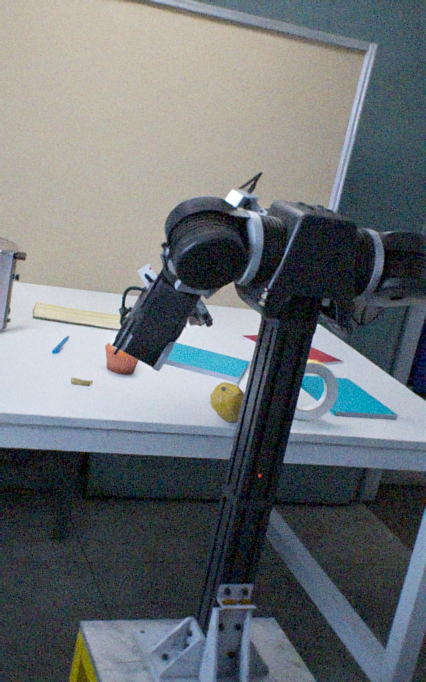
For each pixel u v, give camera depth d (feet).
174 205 8.319
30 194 7.910
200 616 5.121
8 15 7.426
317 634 8.730
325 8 9.443
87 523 9.838
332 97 8.446
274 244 4.363
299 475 11.155
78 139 7.885
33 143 7.786
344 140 8.613
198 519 10.424
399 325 11.151
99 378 6.185
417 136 10.216
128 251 8.325
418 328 11.249
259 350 4.764
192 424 5.730
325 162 8.625
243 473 4.774
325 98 8.429
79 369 6.276
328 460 6.149
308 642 8.576
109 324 7.330
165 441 5.740
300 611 9.045
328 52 8.303
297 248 4.364
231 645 5.065
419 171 10.360
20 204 7.911
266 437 4.740
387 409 6.668
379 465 6.286
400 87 9.970
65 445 5.546
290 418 4.750
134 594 8.741
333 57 8.332
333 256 4.438
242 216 4.357
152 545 9.670
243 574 4.966
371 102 9.920
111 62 7.770
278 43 8.143
